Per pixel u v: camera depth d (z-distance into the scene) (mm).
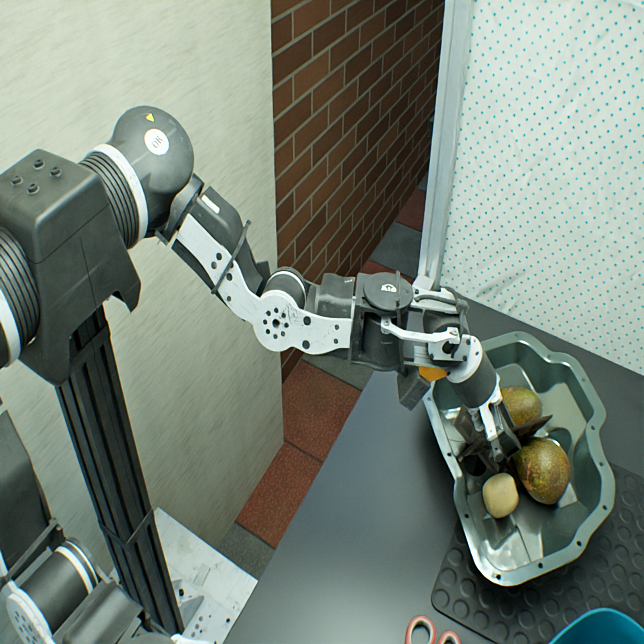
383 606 747
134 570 831
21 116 753
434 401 898
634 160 875
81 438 701
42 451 951
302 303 726
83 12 800
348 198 2237
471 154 1026
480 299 1154
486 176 1030
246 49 1201
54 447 977
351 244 2392
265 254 1513
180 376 1295
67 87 814
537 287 1074
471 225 1091
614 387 1011
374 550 802
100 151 617
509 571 710
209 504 1576
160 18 950
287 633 720
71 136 847
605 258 976
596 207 945
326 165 1984
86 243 562
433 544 809
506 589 757
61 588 497
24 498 497
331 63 1820
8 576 479
